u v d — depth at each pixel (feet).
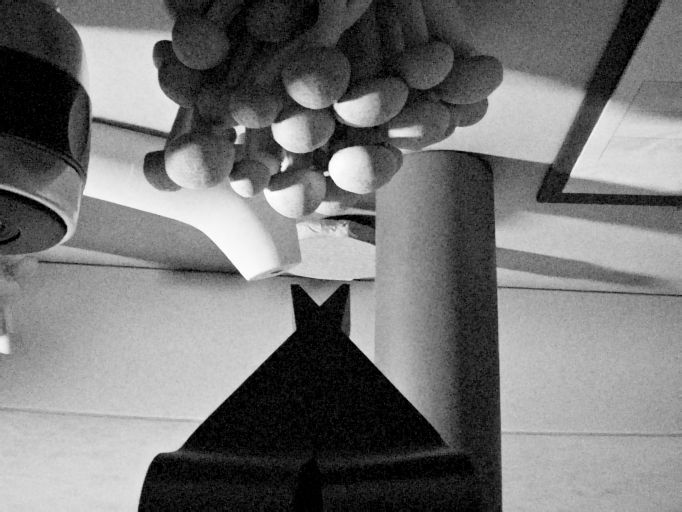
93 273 1.895
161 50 0.931
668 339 1.977
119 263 1.896
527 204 1.559
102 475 1.819
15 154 0.815
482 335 1.300
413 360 1.277
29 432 1.830
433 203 1.342
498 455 1.274
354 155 0.857
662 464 1.941
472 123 1.009
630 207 1.559
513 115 1.268
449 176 1.356
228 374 1.859
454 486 0.387
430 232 1.329
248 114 0.799
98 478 1.816
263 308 1.909
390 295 1.331
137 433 1.853
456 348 1.276
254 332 1.891
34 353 1.830
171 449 1.851
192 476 0.392
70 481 1.808
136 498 1.812
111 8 1.045
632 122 1.241
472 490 0.386
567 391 1.918
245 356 1.874
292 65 0.782
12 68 0.832
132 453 1.840
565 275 1.904
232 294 1.912
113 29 1.086
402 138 0.871
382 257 1.367
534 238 1.708
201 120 0.858
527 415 1.894
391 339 1.309
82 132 0.901
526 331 1.951
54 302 1.867
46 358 1.829
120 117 1.297
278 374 0.506
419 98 0.886
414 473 0.392
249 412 0.473
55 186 0.850
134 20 1.068
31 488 1.795
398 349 1.295
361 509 0.381
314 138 0.822
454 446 1.232
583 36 1.078
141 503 0.383
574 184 1.441
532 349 1.940
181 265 1.898
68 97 0.873
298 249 1.435
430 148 1.371
